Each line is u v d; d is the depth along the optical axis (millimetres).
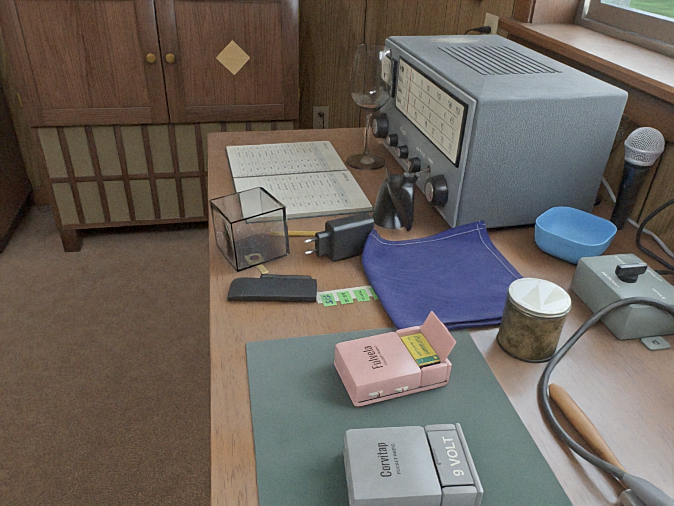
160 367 1649
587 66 979
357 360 570
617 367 625
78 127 1920
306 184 978
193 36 1822
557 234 860
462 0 1526
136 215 2129
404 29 2009
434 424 544
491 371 609
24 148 2335
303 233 840
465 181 801
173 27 1791
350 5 2289
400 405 563
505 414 559
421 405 564
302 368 603
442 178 847
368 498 440
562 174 832
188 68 1870
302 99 2454
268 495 474
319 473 494
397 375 555
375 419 547
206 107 1943
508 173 809
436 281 746
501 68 870
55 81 1813
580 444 533
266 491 477
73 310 1857
